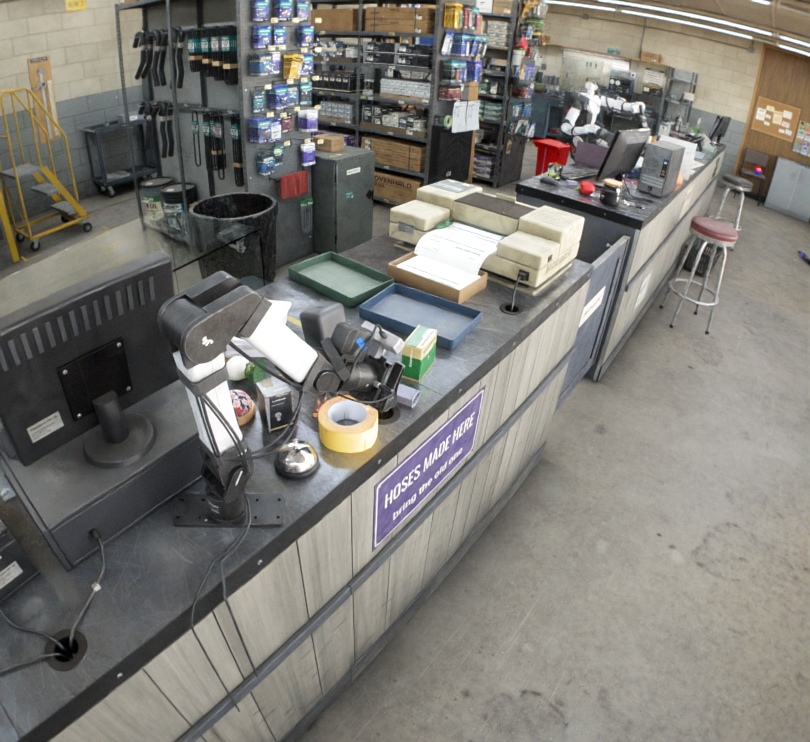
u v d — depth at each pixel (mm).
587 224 2588
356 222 4139
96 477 789
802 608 1719
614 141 2499
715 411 2794
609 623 1743
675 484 2322
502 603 1822
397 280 1649
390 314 1473
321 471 989
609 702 1492
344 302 1506
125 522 826
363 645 1496
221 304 651
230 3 3126
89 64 4870
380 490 1114
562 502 2230
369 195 4121
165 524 859
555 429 2625
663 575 1908
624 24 7531
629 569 1938
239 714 1018
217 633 824
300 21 3112
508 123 5745
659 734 1381
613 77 7933
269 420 1043
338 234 4027
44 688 588
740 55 6597
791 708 1380
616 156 2578
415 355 1190
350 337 888
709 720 1398
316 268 1698
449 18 3903
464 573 1928
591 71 8315
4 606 680
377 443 1059
